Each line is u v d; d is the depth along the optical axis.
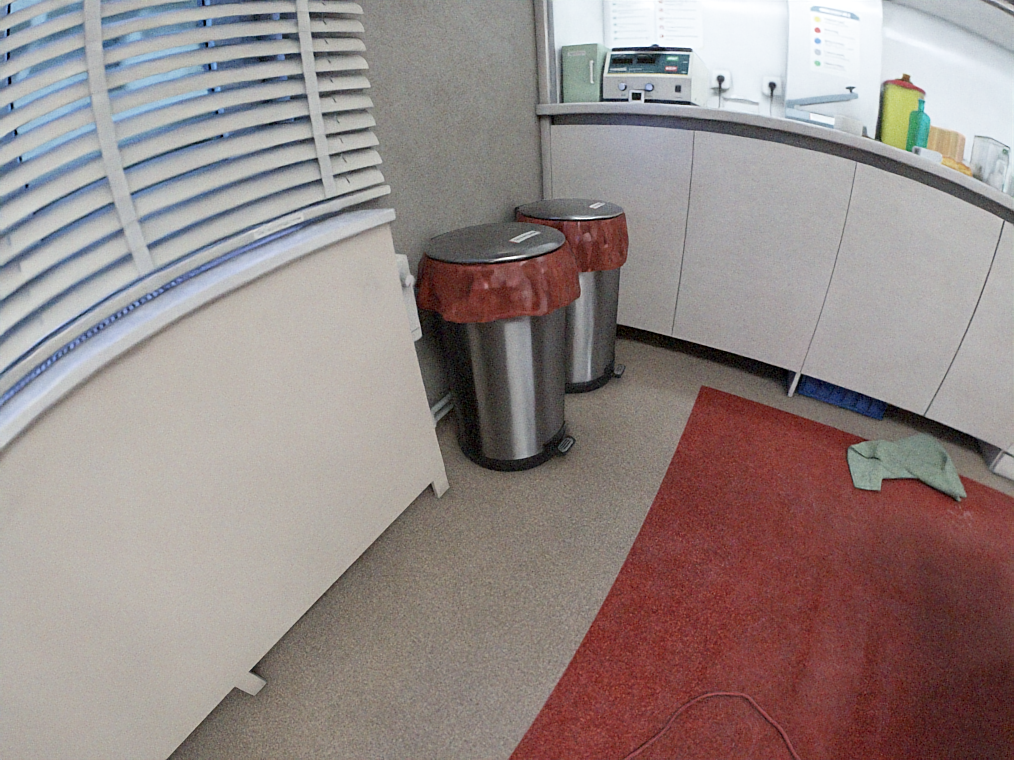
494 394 1.017
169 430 0.440
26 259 0.249
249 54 0.403
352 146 0.659
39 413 0.256
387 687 0.707
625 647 0.762
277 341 0.568
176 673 0.474
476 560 0.962
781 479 1.083
